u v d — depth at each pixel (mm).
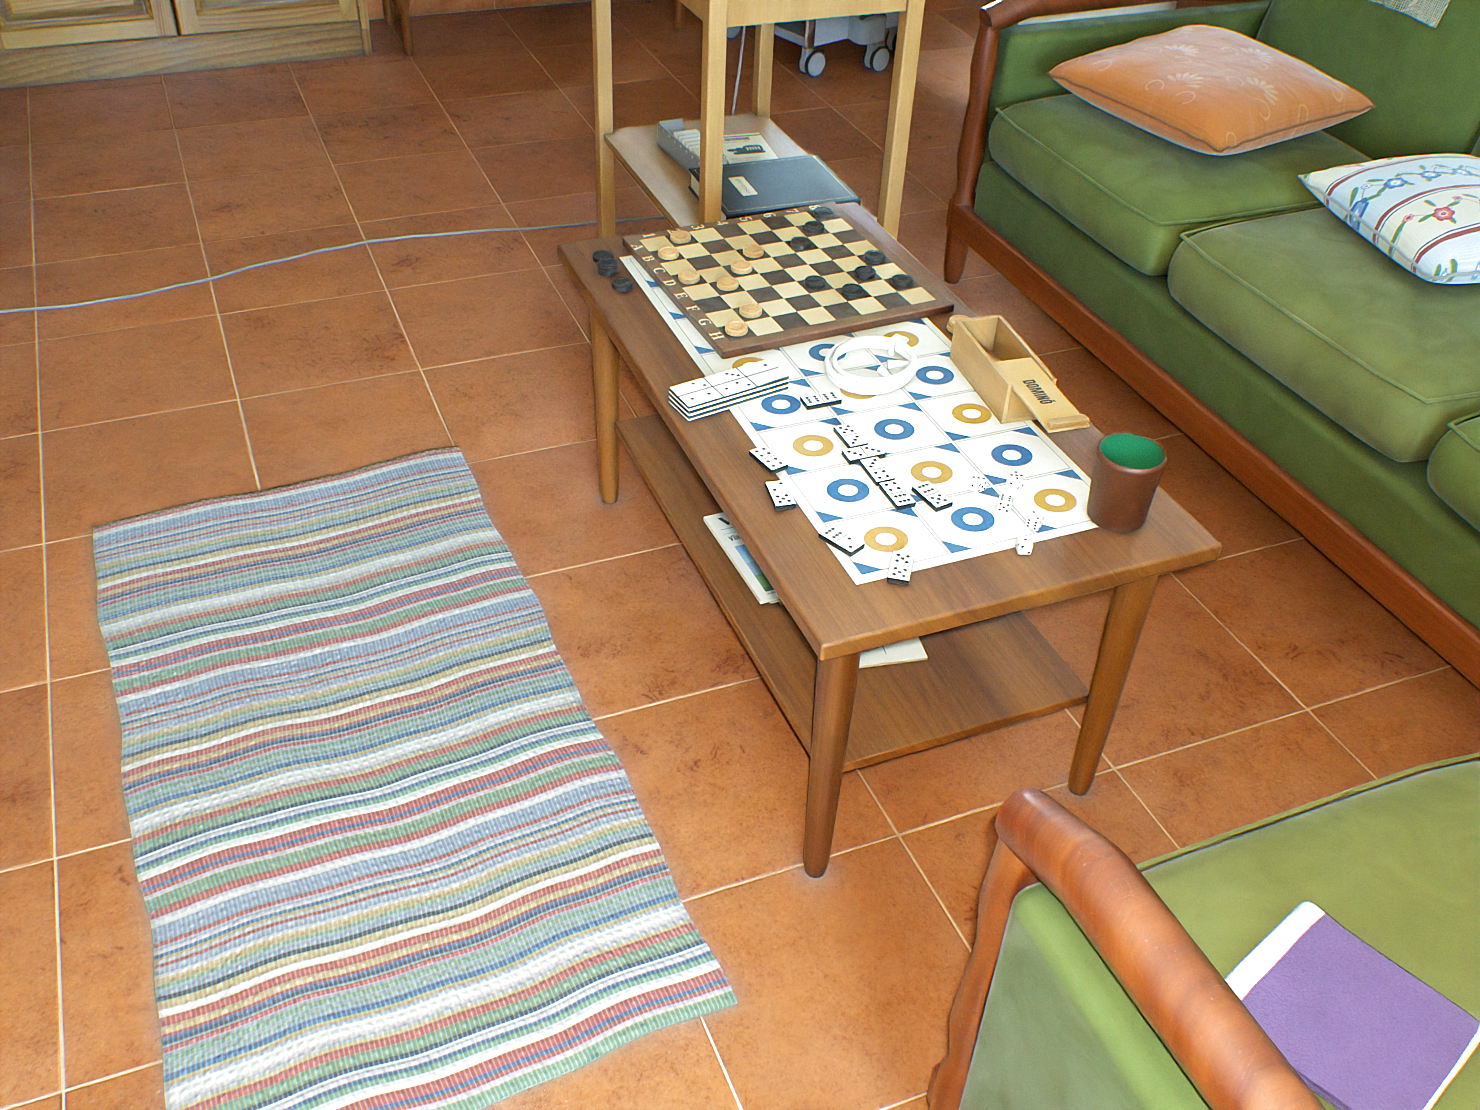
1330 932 1148
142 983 1577
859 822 1804
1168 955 933
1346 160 2485
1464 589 1875
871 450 1661
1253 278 2136
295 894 1675
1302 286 2094
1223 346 2238
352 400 2538
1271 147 2506
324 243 3020
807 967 1628
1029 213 2653
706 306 1909
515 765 1851
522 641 2037
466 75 3842
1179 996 914
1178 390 2328
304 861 1714
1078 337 2563
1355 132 2610
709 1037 1553
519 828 1768
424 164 3365
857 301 1938
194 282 2853
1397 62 2517
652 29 4205
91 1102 1463
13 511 2242
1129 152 2467
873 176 3416
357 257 2975
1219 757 1921
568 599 2128
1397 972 1121
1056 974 1029
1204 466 2480
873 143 3582
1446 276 2025
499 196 3242
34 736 1863
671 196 2674
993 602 1465
